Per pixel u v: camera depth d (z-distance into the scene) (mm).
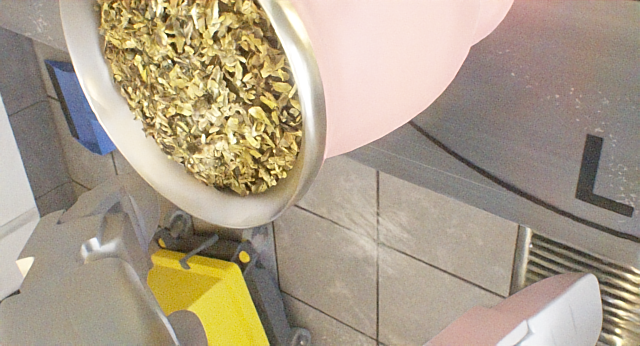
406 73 180
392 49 173
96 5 187
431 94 198
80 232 204
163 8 170
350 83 169
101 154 2063
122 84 197
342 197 1583
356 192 1547
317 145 158
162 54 172
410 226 1495
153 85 186
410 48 177
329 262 1722
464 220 1395
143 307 155
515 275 1381
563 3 223
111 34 187
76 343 144
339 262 1698
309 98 150
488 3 222
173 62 175
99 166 2205
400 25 172
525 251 1338
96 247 198
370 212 1550
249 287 1811
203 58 166
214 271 1765
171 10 166
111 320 150
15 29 442
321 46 153
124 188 238
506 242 1357
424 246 1497
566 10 224
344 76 167
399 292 1615
